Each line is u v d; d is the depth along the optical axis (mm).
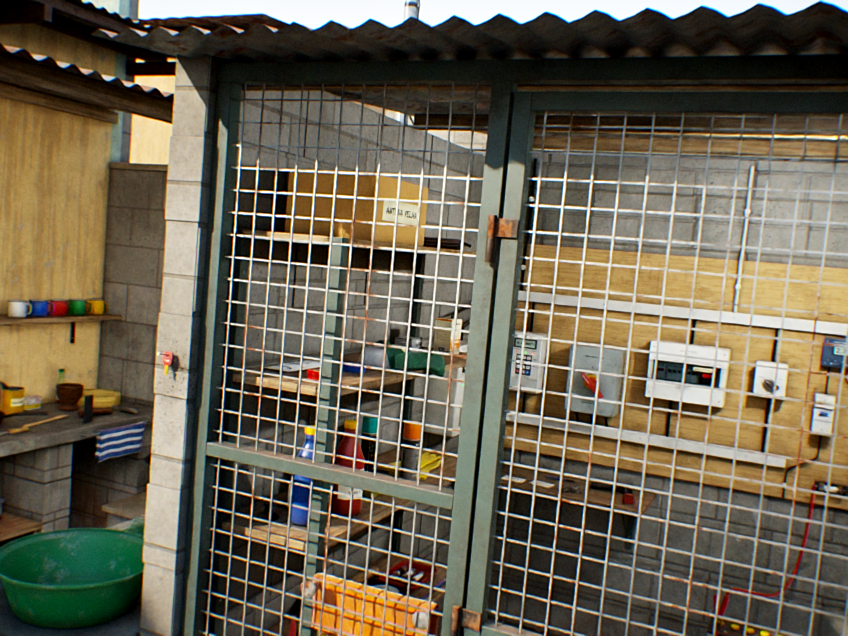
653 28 1331
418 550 3237
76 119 4437
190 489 1942
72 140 4428
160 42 1725
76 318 4331
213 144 1881
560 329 3524
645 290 3373
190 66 1868
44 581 2218
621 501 3236
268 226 2110
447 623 1682
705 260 3274
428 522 3290
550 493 3274
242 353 2077
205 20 5879
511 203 1596
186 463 1925
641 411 3396
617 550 3474
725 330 3252
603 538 3496
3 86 3974
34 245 4286
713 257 3280
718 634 3066
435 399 3107
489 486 1635
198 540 1937
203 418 1919
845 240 3086
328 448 1904
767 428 3201
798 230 3151
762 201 3198
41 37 4186
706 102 1445
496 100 1602
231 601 2148
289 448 2316
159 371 1929
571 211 3505
